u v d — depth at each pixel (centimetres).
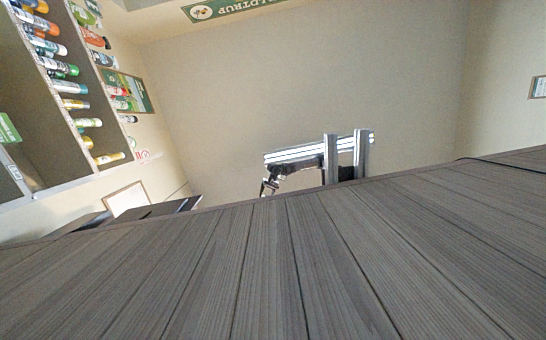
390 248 33.9
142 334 28.0
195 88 223.2
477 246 30.7
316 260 34.7
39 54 96.2
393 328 22.4
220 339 25.1
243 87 223.2
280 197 64.1
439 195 46.5
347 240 38.1
